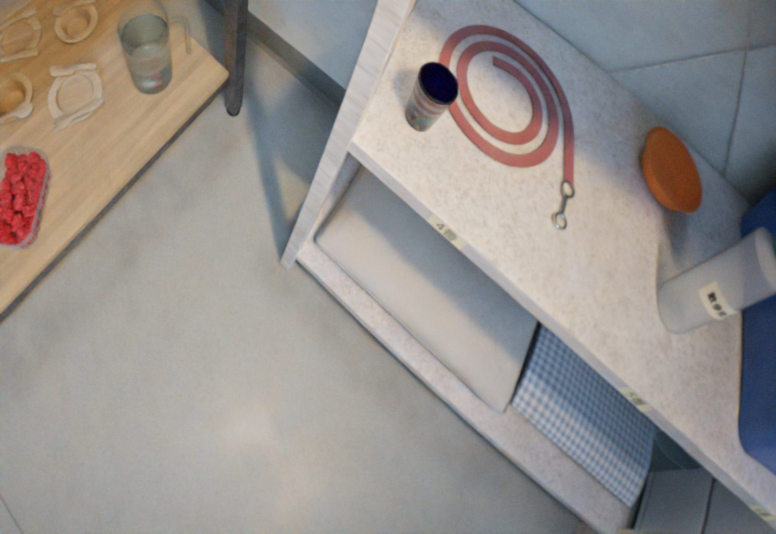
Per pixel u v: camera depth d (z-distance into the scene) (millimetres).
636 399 267
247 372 724
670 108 433
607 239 356
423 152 424
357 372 720
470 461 607
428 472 605
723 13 332
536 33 526
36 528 539
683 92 409
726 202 360
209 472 621
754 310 258
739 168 364
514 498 554
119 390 696
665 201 356
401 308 636
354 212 730
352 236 702
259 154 990
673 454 518
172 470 621
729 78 348
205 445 648
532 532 510
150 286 812
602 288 327
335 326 772
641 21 428
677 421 237
